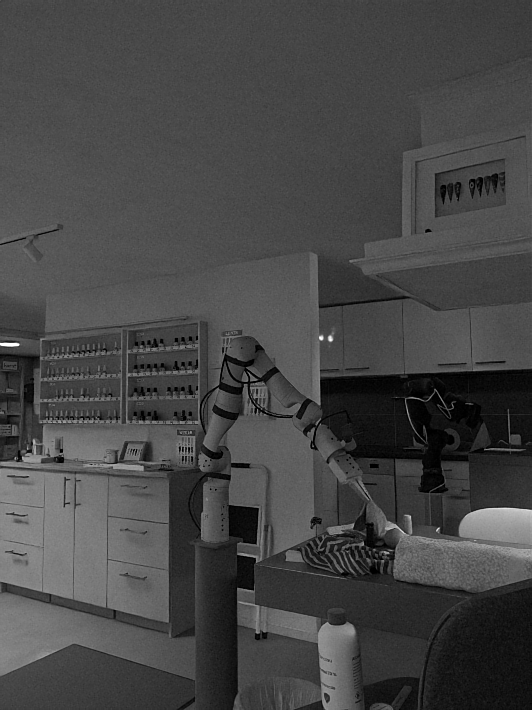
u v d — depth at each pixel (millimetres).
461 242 1293
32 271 3476
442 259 1308
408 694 1331
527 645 931
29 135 1747
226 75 1442
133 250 3038
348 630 1162
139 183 2131
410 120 1682
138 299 3731
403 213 1494
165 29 1264
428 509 3593
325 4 1191
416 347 4325
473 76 1446
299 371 3069
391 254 1348
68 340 4053
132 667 2638
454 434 4157
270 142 1812
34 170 2003
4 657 2774
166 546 3015
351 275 3684
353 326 4607
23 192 2206
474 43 1326
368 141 1813
